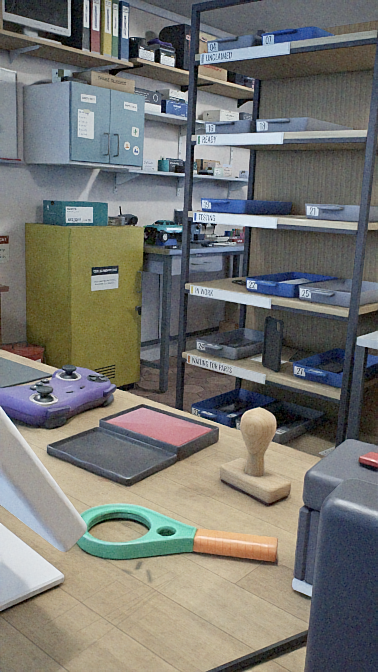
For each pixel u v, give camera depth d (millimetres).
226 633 373
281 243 2168
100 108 3278
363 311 1724
